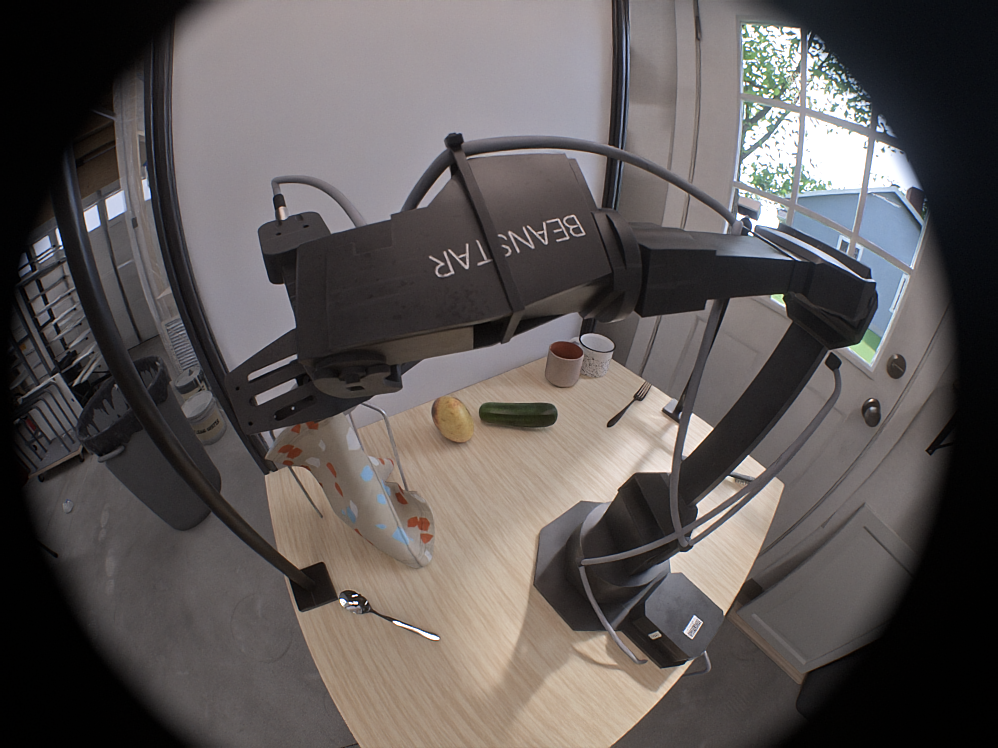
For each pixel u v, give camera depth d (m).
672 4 0.323
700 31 0.335
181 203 0.219
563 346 0.714
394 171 0.371
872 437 0.354
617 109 0.475
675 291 0.099
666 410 0.621
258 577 0.852
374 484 0.346
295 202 0.319
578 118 0.464
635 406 0.648
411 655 0.268
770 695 0.357
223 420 1.453
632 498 0.310
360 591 0.331
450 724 0.196
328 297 0.088
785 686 0.353
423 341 0.098
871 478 0.346
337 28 0.192
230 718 0.335
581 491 0.476
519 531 0.421
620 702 0.205
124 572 0.573
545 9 0.279
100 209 1.216
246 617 0.700
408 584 0.348
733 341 0.737
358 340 0.087
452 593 0.342
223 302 0.323
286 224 0.169
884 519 0.282
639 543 0.272
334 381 0.104
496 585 0.353
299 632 0.720
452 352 0.122
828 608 0.369
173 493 0.816
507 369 0.738
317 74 0.228
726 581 0.312
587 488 0.481
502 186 0.095
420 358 0.122
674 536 0.210
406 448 0.543
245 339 0.368
